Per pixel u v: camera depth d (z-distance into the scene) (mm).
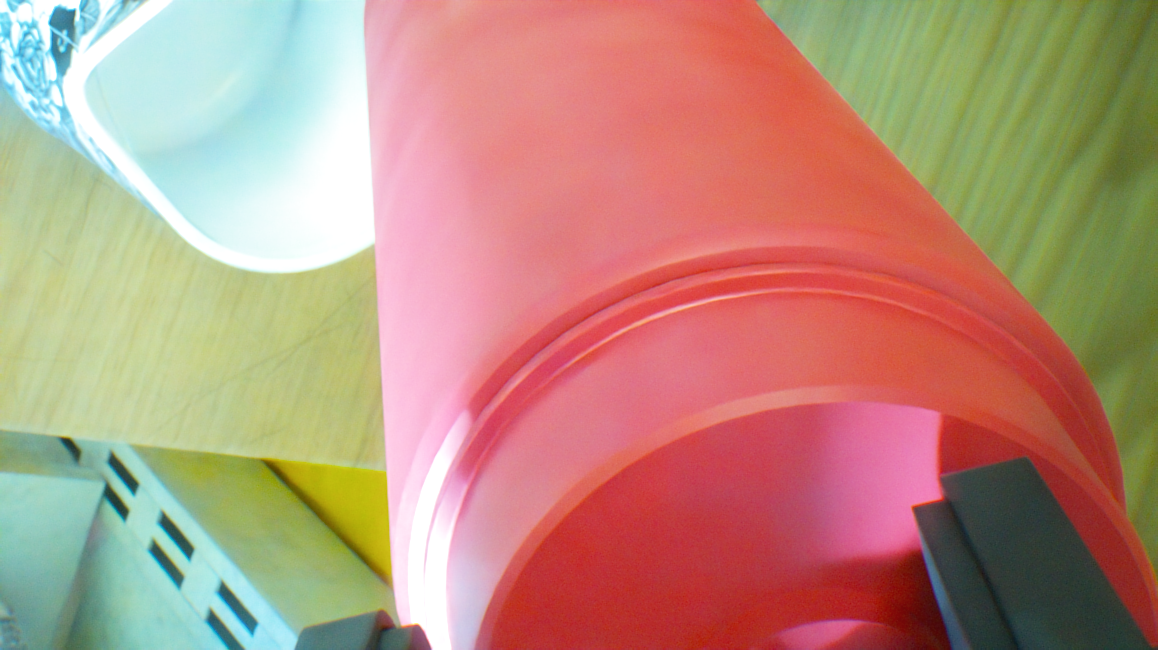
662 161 136
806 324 116
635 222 127
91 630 693
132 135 430
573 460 113
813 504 110
